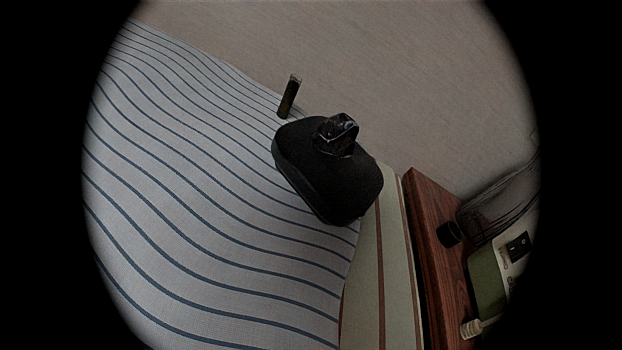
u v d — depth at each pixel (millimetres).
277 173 237
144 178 163
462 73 313
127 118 186
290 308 158
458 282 284
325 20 310
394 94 360
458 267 306
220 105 261
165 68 255
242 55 367
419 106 363
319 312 165
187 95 244
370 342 169
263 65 372
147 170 168
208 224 168
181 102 233
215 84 282
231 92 287
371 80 354
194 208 170
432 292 267
